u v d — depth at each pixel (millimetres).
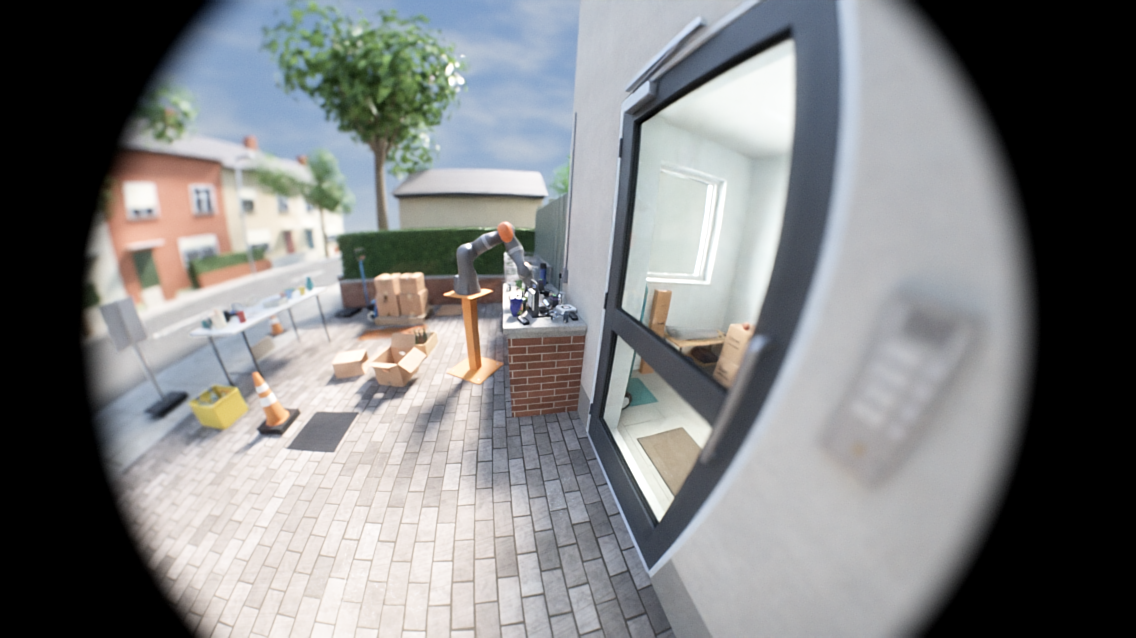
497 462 1463
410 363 2090
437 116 3563
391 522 974
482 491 1255
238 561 480
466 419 1802
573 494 1289
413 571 781
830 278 324
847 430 268
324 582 602
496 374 2426
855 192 254
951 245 132
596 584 829
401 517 1015
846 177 264
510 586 802
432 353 2707
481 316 3948
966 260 115
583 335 1736
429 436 1588
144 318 2376
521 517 1133
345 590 609
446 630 590
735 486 517
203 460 798
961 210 111
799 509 340
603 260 1378
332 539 791
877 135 193
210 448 897
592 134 1410
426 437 1574
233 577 410
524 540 1016
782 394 425
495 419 1835
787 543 343
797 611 261
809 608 241
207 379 1472
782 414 418
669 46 557
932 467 141
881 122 180
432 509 1099
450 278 4289
